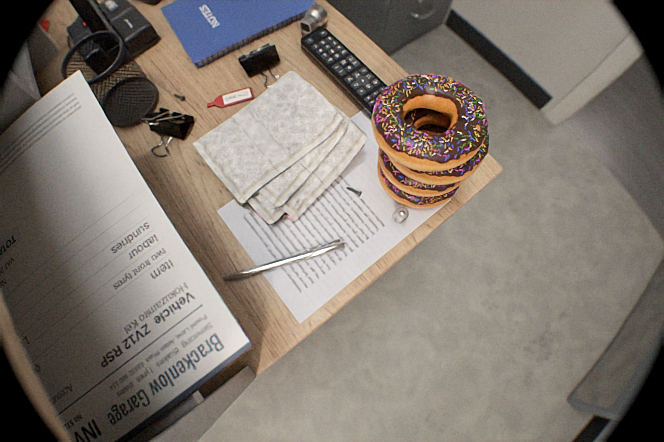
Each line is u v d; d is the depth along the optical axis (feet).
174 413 0.645
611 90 4.529
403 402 3.255
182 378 0.625
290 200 1.144
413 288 3.597
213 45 1.397
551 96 4.049
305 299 1.131
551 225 3.849
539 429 3.169
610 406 2.585
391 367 3.356
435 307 3.543
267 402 3.225
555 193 3.974
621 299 3.594
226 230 1.197
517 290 3.613
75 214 0.736
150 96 1.285
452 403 3.257
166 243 0.722
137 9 1.380
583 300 3.588
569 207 3.925
